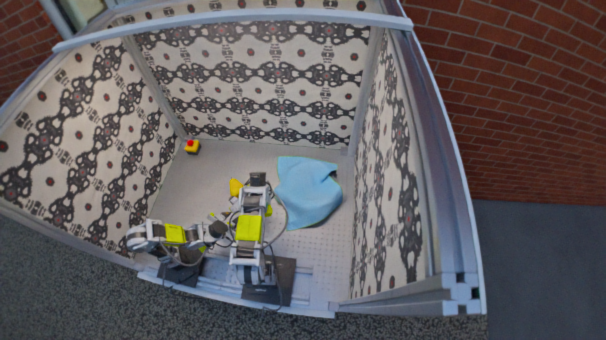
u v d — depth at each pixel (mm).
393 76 571
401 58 374
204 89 1054
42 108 508
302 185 1140
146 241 677
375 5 643
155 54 886
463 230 209
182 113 1213
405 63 357
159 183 1204
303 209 1057
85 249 682
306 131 1239
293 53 856
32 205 499
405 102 350
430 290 205
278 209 1152
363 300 482
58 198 599
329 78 938
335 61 865
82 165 698
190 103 1142
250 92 1050
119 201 908
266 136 1313
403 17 466
